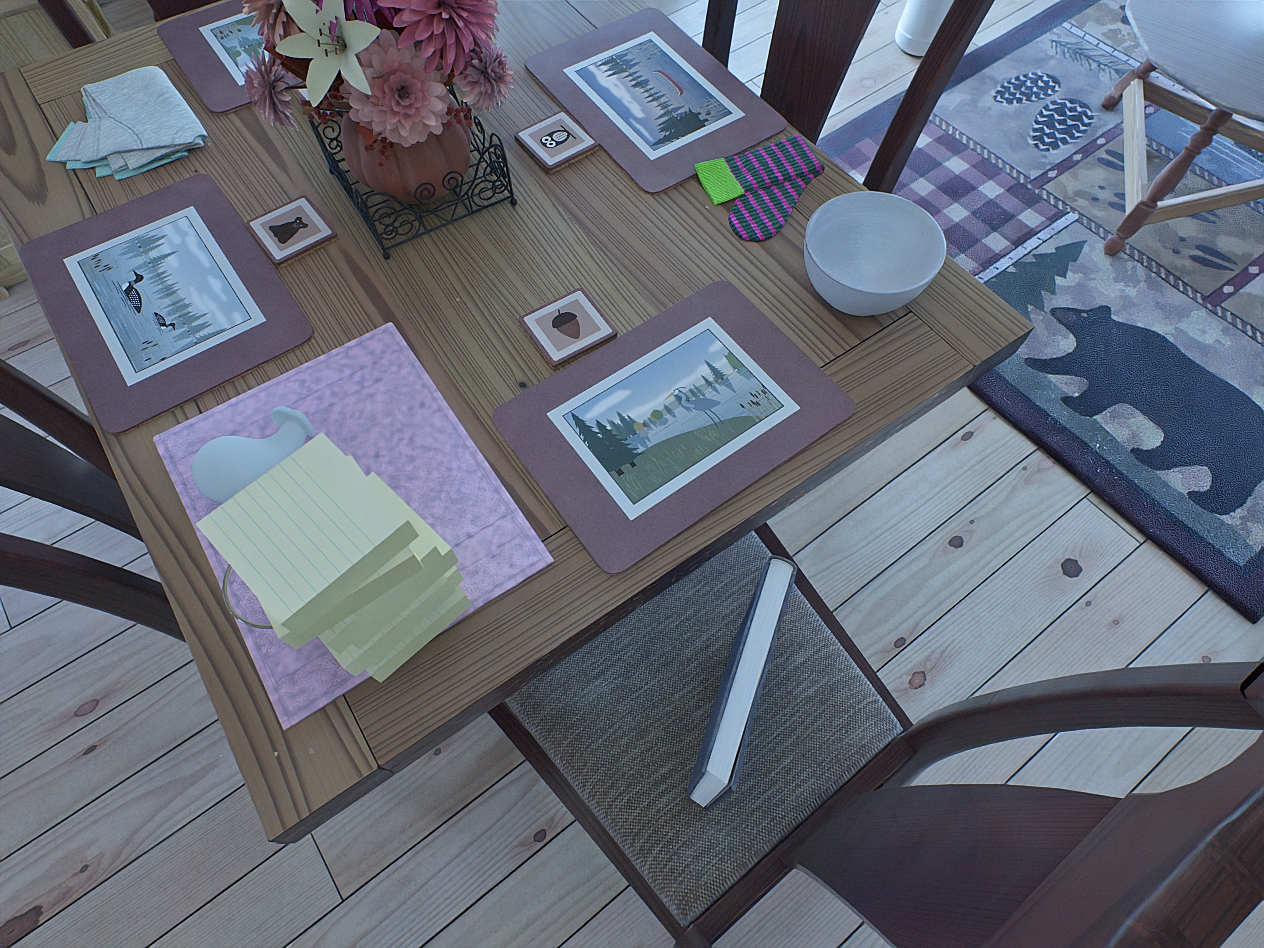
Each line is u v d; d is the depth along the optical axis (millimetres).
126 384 805
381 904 1241
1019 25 2323
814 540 1538
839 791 894
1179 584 1488
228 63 1061
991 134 2097
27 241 910
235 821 1302
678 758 901
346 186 891
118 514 908
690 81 1038
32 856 1284
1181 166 1710
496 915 1231
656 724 920
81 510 848
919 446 1641
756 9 2402
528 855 1271
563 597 694
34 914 1245
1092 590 1483
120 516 909
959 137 2093
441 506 735
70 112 1020
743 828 866
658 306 858
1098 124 2108
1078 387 1697
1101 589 1484
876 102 2184
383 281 879
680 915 837
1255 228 1915
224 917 1236
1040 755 1340
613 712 925
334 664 663
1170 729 1360
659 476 747
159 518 736
